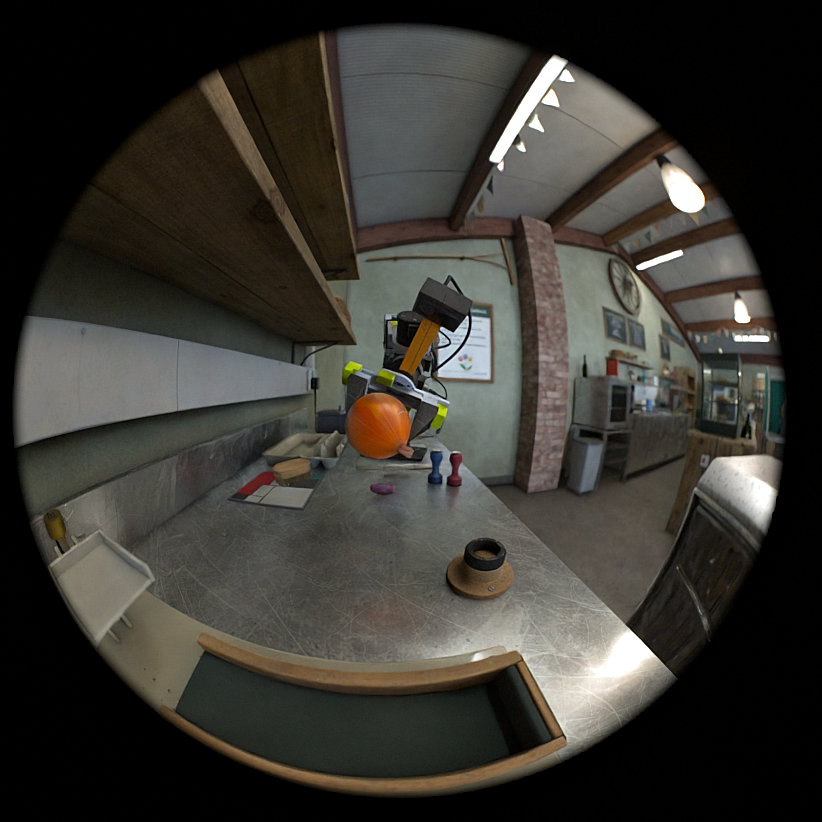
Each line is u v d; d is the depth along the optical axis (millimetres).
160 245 142
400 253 2297
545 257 2076
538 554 249
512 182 1486
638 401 2469
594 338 2569
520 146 760
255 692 51
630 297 2568
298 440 843
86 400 88
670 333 2720
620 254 2379
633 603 553
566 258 2426
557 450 2302
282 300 447
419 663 112
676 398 2580
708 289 1171
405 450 254
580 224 2113
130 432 199
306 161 306
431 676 81
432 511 396
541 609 157
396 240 2164
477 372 2469
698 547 176
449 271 2356
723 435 528
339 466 624
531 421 2341
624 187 958
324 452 617
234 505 351
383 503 426
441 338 2406
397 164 1248
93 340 89
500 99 457
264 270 301
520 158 1104
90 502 90
